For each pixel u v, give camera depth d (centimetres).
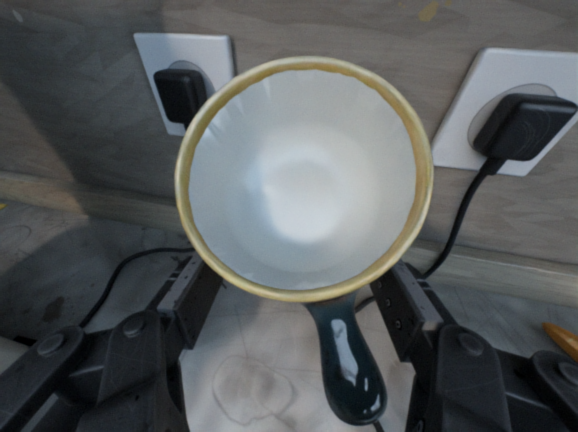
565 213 19.6
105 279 27.0
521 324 23.9
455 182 20.0
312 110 11.6
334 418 17.9
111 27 17.3
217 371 20.2
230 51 16.2
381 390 6.8
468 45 13.6
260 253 12.2
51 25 18.2
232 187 13.0
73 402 5.5
